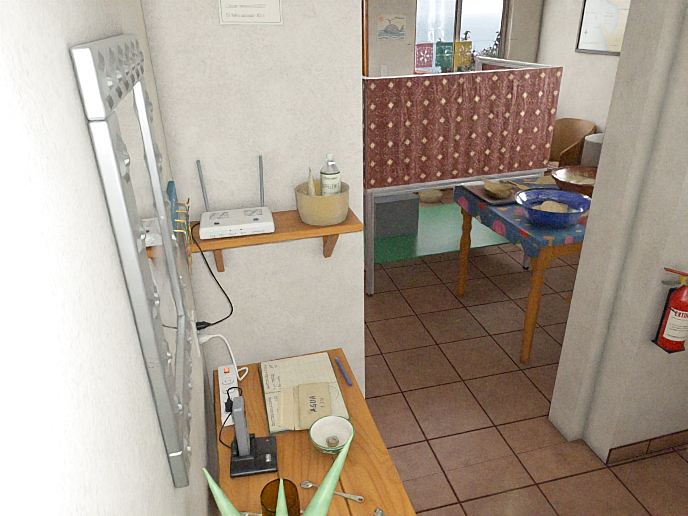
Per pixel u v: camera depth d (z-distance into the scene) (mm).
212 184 1393
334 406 1359
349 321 1702
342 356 1569
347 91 1381
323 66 1338
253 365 1541
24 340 276
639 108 1662
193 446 983
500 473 2134
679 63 1579
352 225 1366
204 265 1486
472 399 2543
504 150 3286
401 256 3512
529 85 3149
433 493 2054
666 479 2085
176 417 659
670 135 1644
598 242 1928
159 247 796
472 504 2004
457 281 3656
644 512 1952
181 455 674
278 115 1361
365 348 2953
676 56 1585
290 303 1614
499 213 2736
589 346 2058
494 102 3126
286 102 1352
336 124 1411
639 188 1779
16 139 304
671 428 2182
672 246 1729
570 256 3969
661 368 1992
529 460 2191
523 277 3680
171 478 682
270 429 1290
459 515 1961
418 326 3145
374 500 1103
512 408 2478
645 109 1648
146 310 574
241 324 1601
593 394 2180
